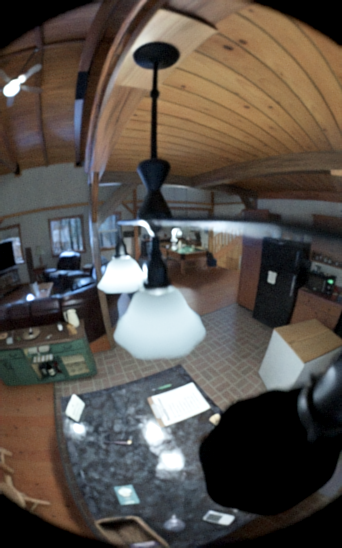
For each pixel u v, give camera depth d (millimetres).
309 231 94
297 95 378
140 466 442
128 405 822
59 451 778
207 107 707
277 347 1626
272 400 129
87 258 6185
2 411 880
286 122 674
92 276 4509
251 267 3333
